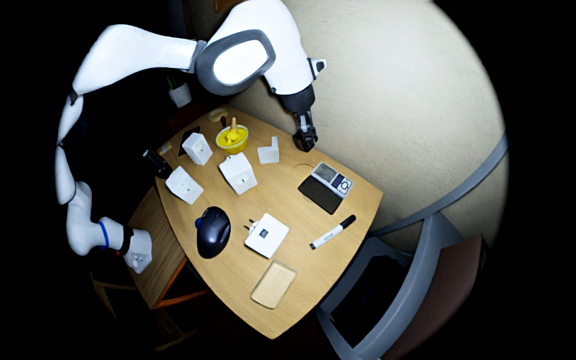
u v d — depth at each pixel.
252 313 0.177
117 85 0.811
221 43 0.100
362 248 0.483
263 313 0.178
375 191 0.342
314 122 0.393
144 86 1.387
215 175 0.391
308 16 0.159
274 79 0.193
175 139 0.517
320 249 0.266
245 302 0.193
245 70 0.137
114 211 0.703
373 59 0.162
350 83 0.235
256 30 0.104
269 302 0.171
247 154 0.436
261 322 0.162
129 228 0.247
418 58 0.093
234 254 0.262
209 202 0.339
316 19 0.158
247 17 0.090
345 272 0.439
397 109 0.196
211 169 0.405
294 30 0.123
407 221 0.292
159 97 1.371
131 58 0.056
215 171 0.400
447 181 0.162
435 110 0.127
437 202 0.189
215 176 0.389
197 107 0.695
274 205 0.334
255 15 0.089
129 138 1.549
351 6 0.094
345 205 0.325
